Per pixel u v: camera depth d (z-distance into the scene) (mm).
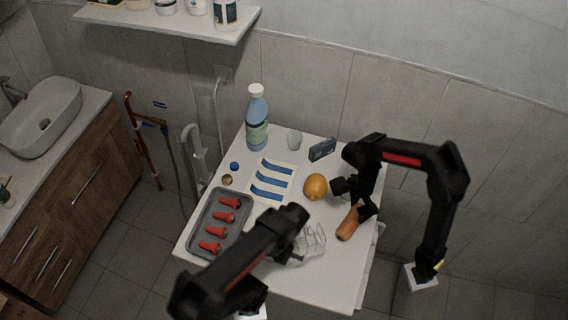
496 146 1107
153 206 2098
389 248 1840
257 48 1187
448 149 743
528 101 935
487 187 1259
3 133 1365
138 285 1774
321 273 989
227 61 1276
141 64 1449
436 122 1139
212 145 1701
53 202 1432
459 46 921
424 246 853
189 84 1438
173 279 1806
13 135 1426
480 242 1528
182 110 1582
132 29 1315
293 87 1258
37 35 1530
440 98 1066
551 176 1091
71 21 1398
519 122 1001
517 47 842
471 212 1398
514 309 1608
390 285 1774
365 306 1706
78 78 1700
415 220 1577
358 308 994
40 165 1369
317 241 1055
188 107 1551
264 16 1090
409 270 968
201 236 1062
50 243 1451
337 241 1053
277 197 1152
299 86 1245
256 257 650
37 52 1564
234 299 696
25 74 1528
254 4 1069
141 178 2229
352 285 962
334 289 956
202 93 1451
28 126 1484
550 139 990
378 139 890
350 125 1294
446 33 909
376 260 1872
